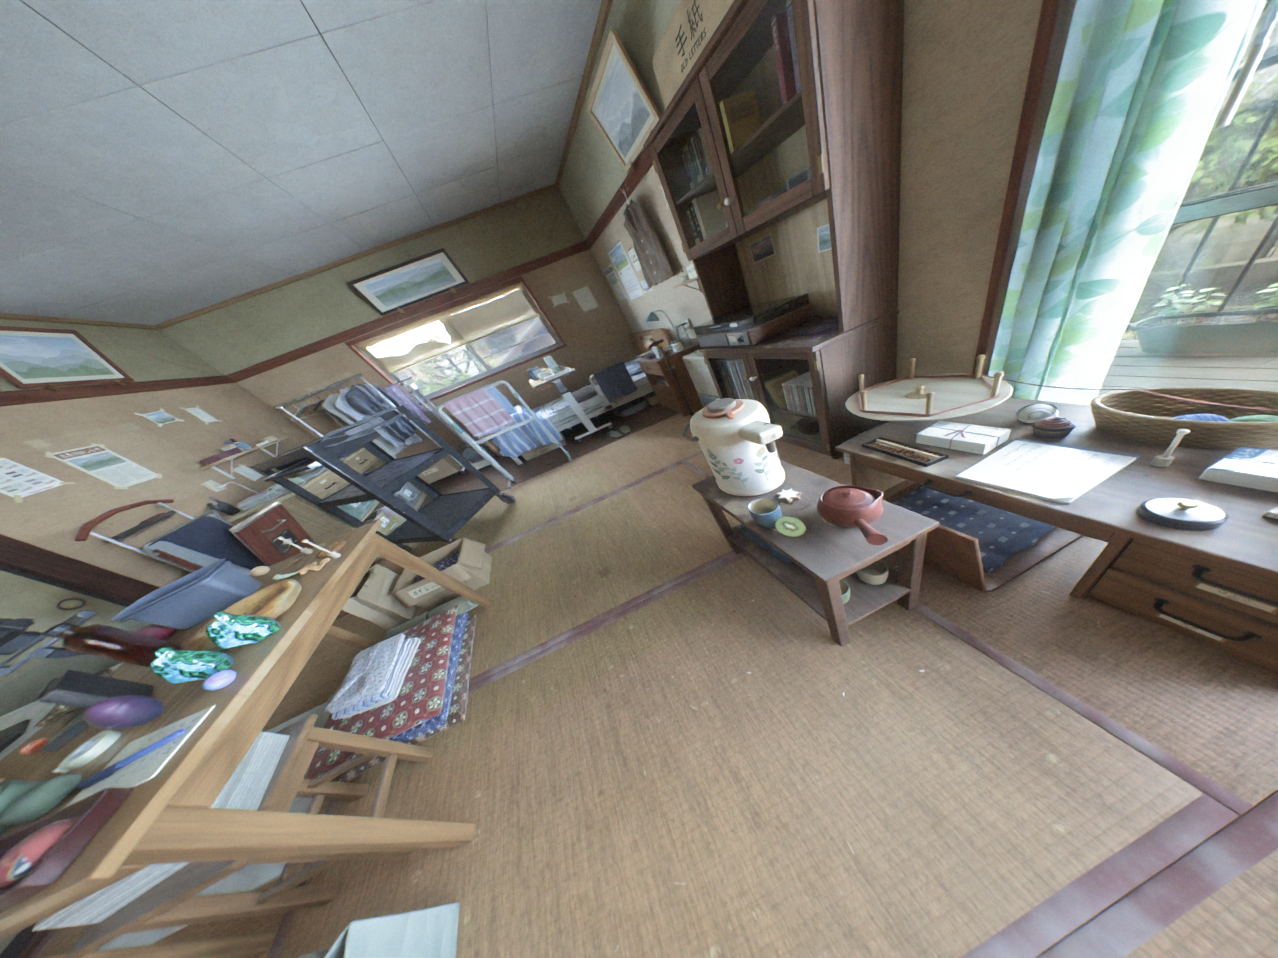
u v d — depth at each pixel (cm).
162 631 83.6
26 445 145.9
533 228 282.6
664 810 66.6
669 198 136.6
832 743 66.5
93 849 38.2
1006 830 51.1
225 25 93.7
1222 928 40.1
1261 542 48.0
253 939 68.3
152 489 174.4
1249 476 53.7
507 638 122.1
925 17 72.6
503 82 151.0
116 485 162.8
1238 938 39.4
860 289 105.5
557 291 312.3
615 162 192.6
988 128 75.4
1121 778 51.5
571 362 350.0
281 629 68.4
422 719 90.4
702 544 129.2
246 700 54.9
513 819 74.0
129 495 164.6
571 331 334.3
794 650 84.1
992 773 56.3
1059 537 84.6
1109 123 63.9
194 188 141.8
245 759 63.1
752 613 96.9
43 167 110.9
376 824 60.8
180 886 52.5
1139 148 63.0
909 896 49.1
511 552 174.1
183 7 86.9
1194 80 56.8
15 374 155.6
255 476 230.4
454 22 117.1
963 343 107.3
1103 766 53.0
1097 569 65.5
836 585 61.5
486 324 310.0
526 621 126.3
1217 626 55.7
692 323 239.9
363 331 280.5
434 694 95.2
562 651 108.5
